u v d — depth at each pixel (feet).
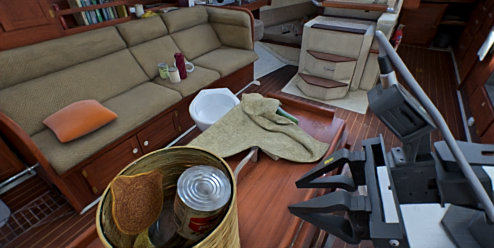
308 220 0.847
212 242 1.028
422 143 0.676
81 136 4.295
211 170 1.240
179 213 1.128
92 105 4.390
